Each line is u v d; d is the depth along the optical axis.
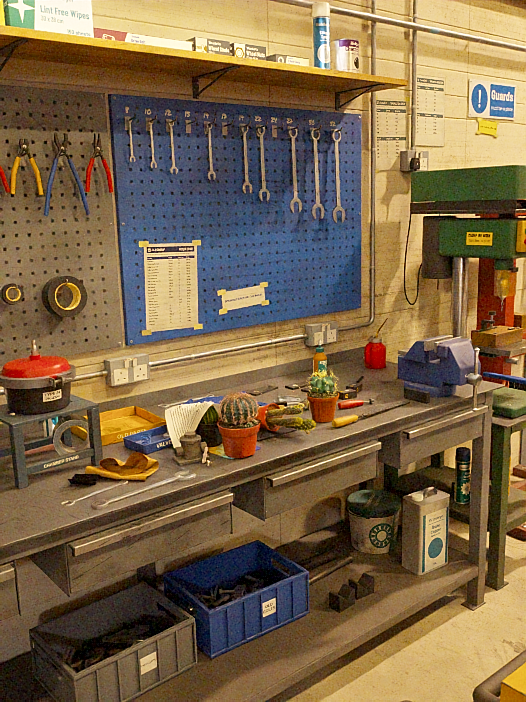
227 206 2.519
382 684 2.341
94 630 2.248
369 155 2.970
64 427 1.923
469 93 3.325
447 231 2.951
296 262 2.766
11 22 1.772
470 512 2.716
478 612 2.733
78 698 1.913
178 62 2.123
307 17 2.656
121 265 2.298
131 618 2.337
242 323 2.639
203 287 2.504
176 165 2.363
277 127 2.581
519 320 3.253
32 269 2.104
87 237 2.199
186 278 2.452
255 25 2.513
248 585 2.565
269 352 2.779
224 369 2.649
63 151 2.082
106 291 2.267
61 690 1.997
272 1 2.544
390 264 3.155
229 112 2.466
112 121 2.197
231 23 2.448
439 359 2.485
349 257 2.949
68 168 2.129
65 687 1.968
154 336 2.405
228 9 2.432
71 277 2.124
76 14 1.874
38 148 2.063
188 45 2.147
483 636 2.583
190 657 2.161
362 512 2.804
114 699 1.993
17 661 2.228
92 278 2.230
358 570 2.720
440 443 2.447
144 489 1.715
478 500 2.678
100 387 2.332
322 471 2.088
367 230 3.029
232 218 2.540
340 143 2.822
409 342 3.324
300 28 2.642
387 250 3.129
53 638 2.153
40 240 2.106
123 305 2.330
